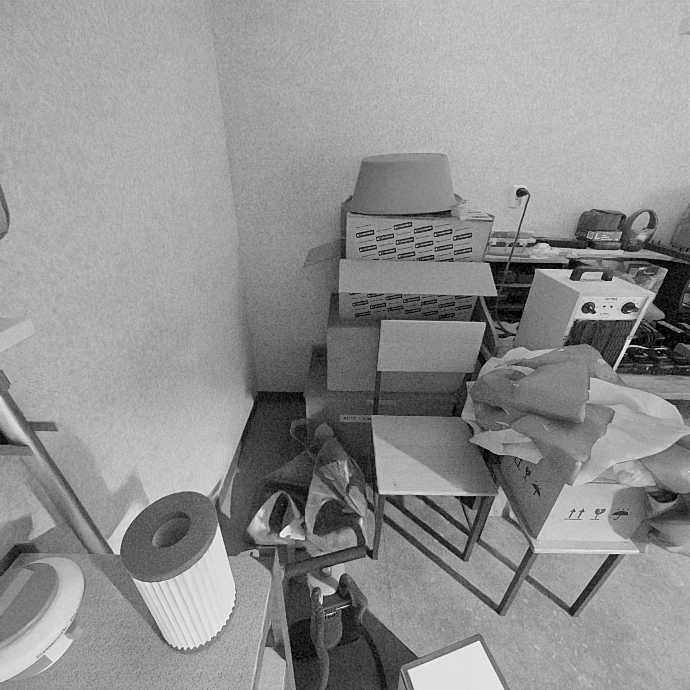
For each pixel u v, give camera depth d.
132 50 0.837
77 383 0.685
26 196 0.566
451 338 1.269
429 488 1.139
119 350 0.812
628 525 0.965
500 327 1.619
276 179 1.578
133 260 0.859
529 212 1.647
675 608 1.235
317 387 1.665
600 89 1.408
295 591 1.255
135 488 0.888
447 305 1.484
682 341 1.410
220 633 0.457
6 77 0.529
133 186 0.852
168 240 1.028
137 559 0.363
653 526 0.880
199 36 1.212
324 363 1.864
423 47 1.343
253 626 0.473
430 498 1.617
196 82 1.196
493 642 1.135
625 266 1.746
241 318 1.792
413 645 1.123
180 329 1.117
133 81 0.843
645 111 1.445
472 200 1.621
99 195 0.735
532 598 1.253
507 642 1.135
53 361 0.626
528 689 1.035
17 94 0.547
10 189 0.539
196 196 1.216
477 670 0.804
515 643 1.134
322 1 1.278
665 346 1.475
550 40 1.332
